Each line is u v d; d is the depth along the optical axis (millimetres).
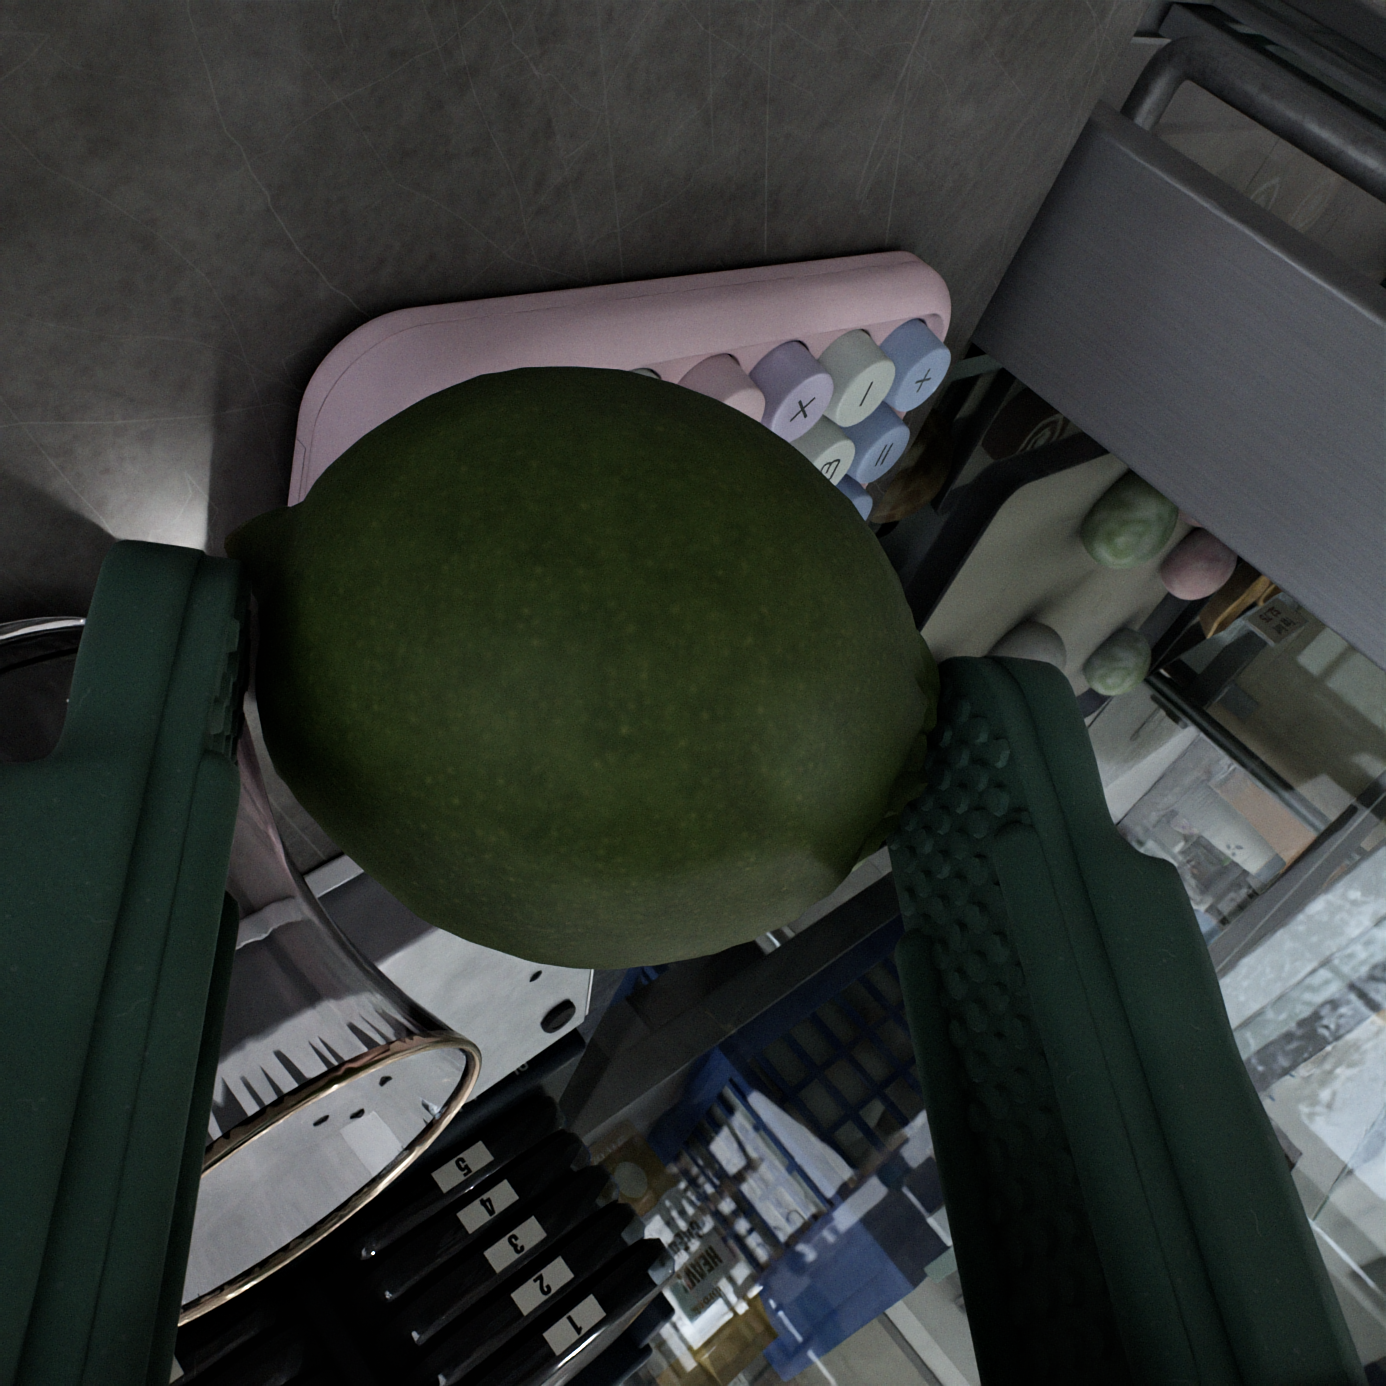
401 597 100
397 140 161
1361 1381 87
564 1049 476
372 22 147
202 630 97
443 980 301
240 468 183
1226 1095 99
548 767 99
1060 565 577
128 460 169
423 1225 433
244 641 109
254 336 168
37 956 78
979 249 285
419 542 101
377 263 173
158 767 89
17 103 127
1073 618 676
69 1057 75
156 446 170
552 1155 460
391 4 147
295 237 161
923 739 121
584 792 99
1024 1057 109
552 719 98
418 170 166
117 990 79
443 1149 444
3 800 83
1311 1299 90
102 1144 73
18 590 172
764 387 228
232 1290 172
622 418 106
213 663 96
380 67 151
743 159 208
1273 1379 85
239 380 171
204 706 93
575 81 173
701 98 191
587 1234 443
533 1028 363
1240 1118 98
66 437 160
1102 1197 93
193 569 101
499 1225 532
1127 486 532
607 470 102
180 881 85
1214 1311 88
